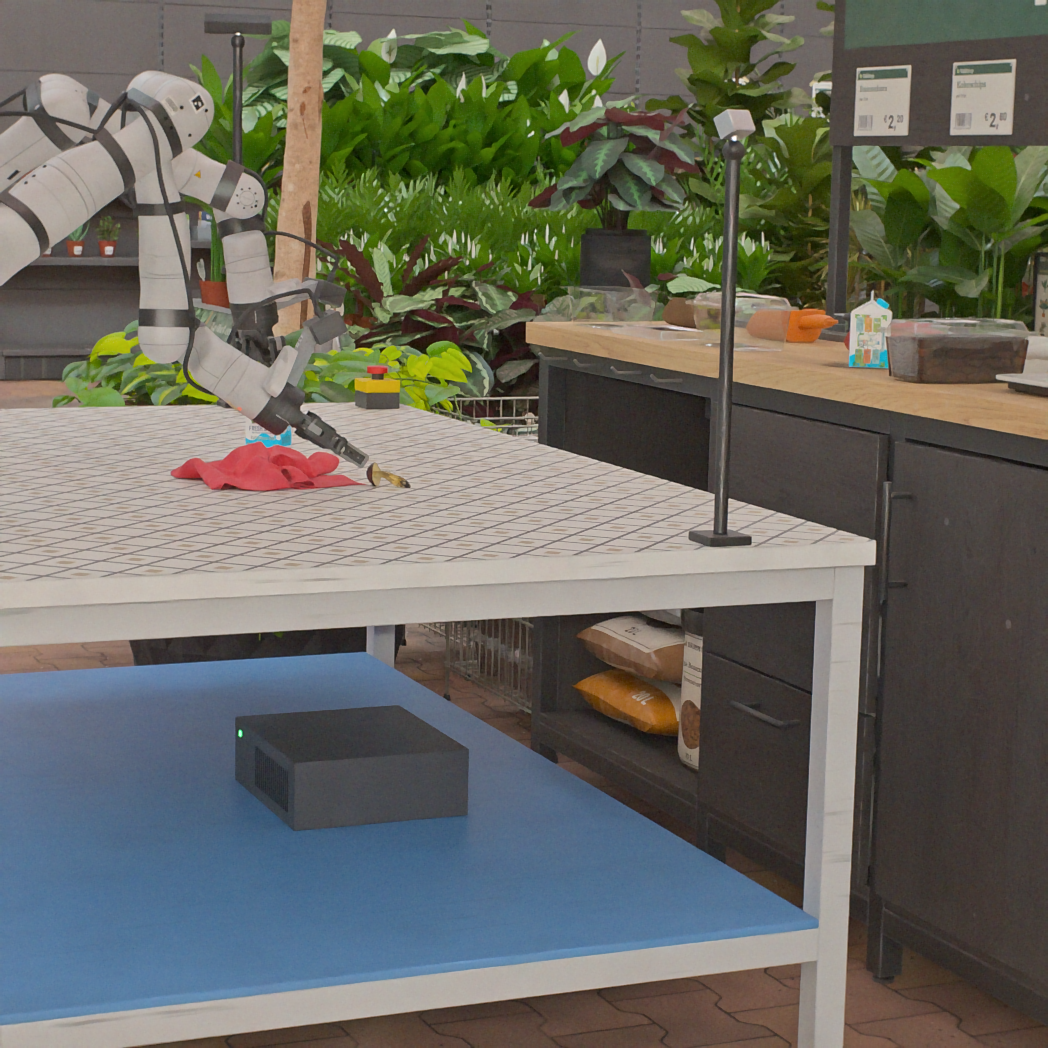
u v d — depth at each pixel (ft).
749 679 12.454
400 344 25.281
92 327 43.825
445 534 9.754
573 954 9.598
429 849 10.943
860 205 31.709
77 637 8.600
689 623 13.582
